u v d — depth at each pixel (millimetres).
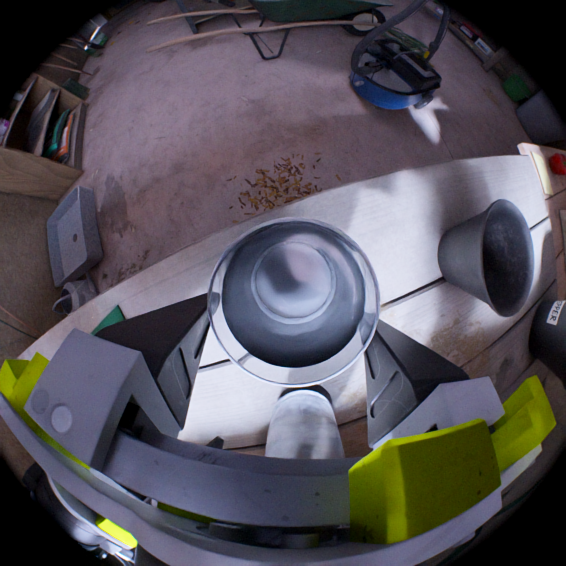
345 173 1029
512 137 852
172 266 223
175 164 1063
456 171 194
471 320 213
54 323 958
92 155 1073
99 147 1064
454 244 168
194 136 1040
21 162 471
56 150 854
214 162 1054
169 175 1072
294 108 997
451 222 202
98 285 1168
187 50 942
